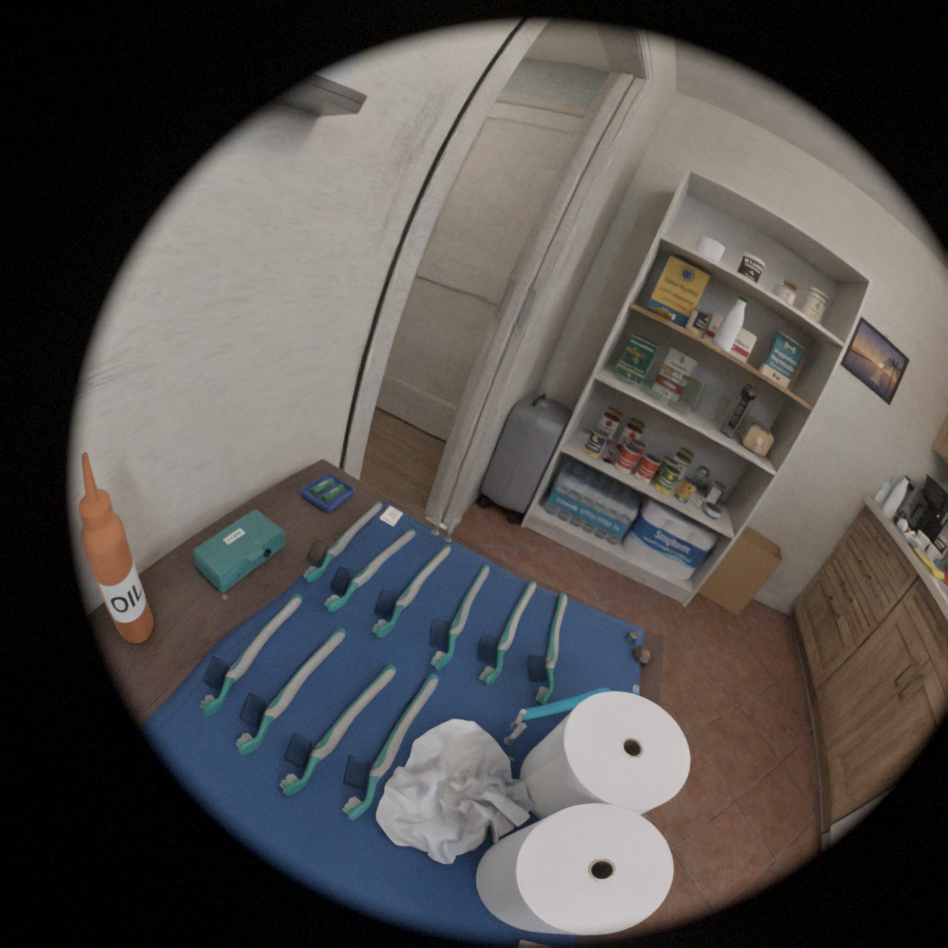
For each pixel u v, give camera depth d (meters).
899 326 1.477
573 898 0.161
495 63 0.383
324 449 0.663
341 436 0.698
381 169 0.406
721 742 1.296
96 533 0.178
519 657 0.462
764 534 2.147
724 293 1.739
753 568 1.983
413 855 0.221
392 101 0.321
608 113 1.000
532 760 0.320
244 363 0.395
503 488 1.963
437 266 2.072
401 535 0.557
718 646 1.808
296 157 0.275
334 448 0.694
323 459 0.625
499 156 1.745
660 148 1.523
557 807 0.272
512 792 0.306
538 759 0.308
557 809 0.273
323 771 0.257
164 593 0.303
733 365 1.861
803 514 2.037
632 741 0.300
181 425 0.333
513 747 0.356
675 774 0.276
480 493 2.135
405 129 0.383
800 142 1.200
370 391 0.694
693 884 0.722
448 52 0.308
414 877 0.202
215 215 0.235
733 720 1.413
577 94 1.471
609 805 0.238
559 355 2.102
